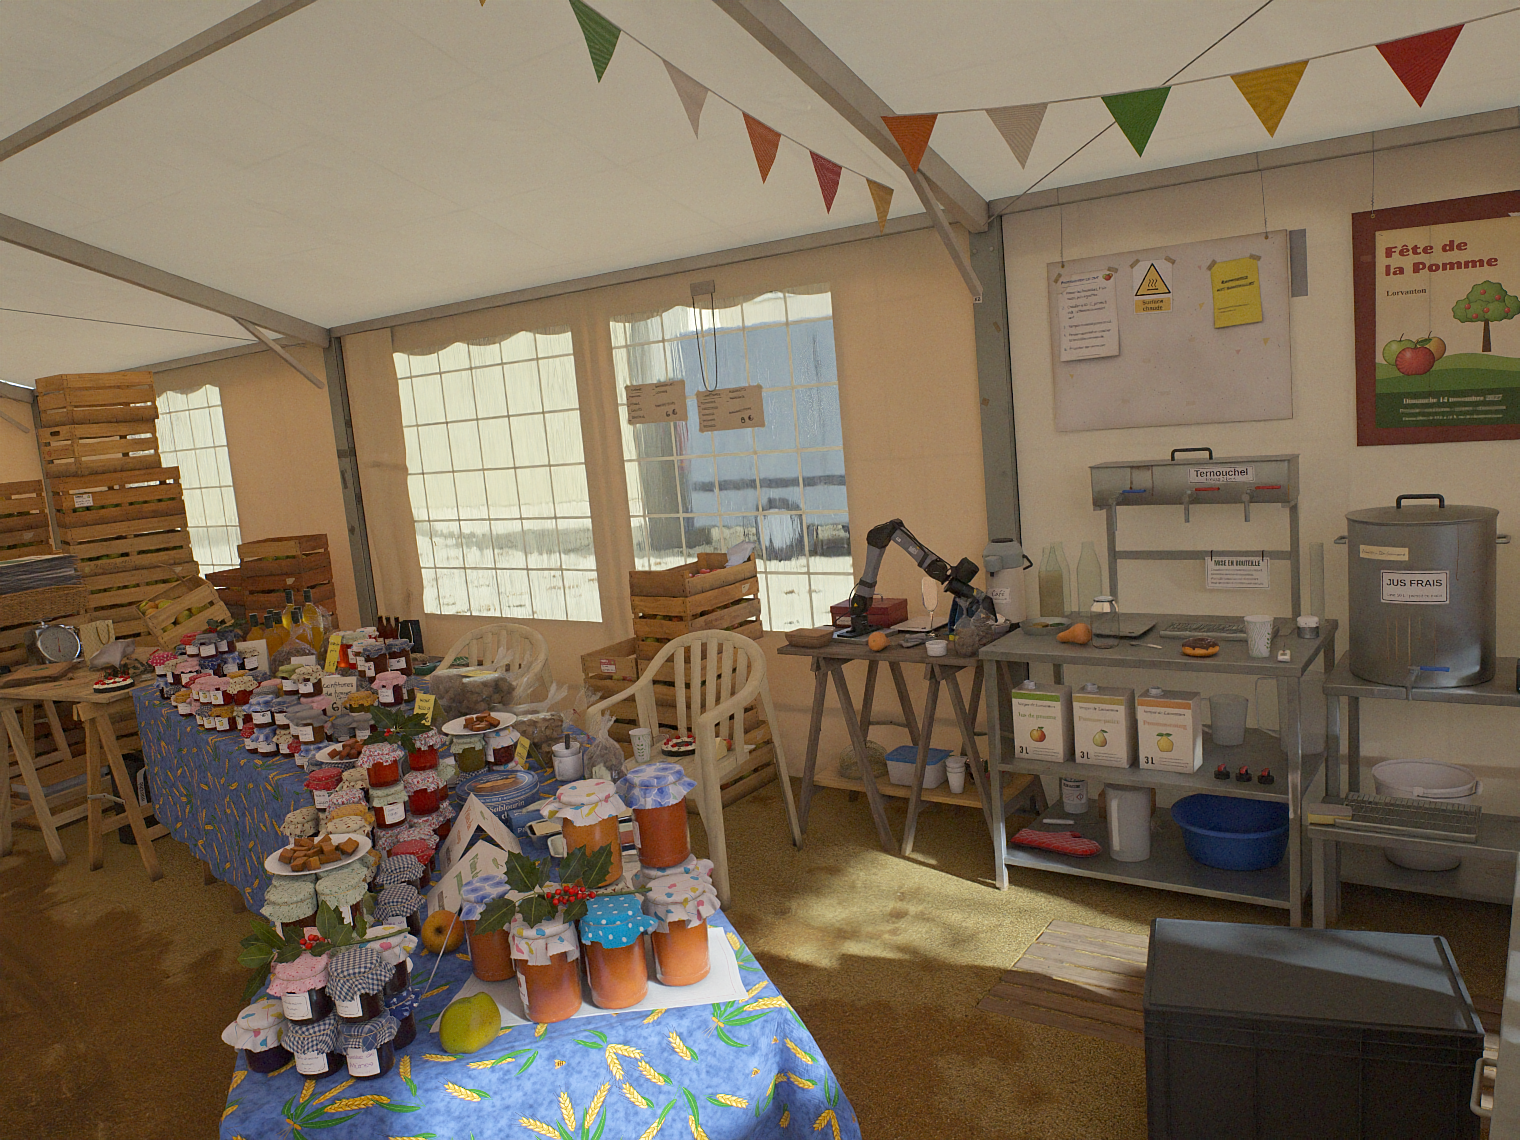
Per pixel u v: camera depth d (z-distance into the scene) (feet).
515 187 14.163
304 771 10.420
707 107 11.892
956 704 12.800
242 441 23.725
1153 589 13.277
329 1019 5.296
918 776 13.248
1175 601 13.151
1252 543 12.531
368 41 11.169
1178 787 11.020
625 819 8.158
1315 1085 7.015
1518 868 5.865
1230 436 12.479
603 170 13.519
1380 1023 6.808
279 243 16.862
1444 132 10.677
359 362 20.782
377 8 10.599
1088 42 10.101
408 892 6.715
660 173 13.492
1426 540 10.018
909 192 13.525
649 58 11.065
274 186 14.760
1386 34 9.470
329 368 21.231
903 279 14.447
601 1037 5.488
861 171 13.082
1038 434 13.737
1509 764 11.442
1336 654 12.219
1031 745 12.119
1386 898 11.274
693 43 10.759
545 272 17.283
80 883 14.922
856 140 12.375
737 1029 5.699
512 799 8.398
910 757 13.799
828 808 15.327
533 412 18.591
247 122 13.073
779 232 15.041
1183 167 12.096
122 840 16.351
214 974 11.976
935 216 12.480
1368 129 11.086
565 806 5.866
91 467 19.750
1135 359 12.863
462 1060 5.376
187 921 13.415
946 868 13.055
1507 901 10.090
